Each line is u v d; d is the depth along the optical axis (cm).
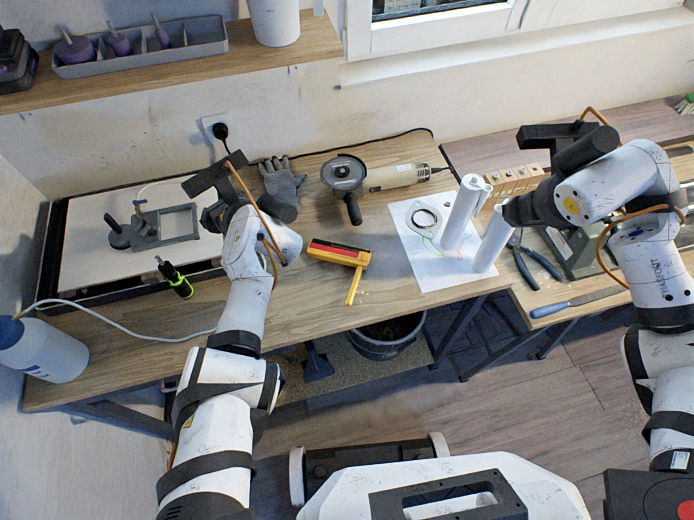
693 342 48.2
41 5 75.0
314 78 103.4
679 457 37.6
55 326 93.0
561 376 170.0
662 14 122.7
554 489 23.9
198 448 42.0
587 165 53.3
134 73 76.4
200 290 97.5
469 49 114.0
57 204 109.1
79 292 93.9
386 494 23.7
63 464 93.9
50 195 112.3
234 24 85.2
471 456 38.2
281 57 78.5
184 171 117.9
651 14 122.7
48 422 92.3
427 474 35.9
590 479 149.6
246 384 51.7
